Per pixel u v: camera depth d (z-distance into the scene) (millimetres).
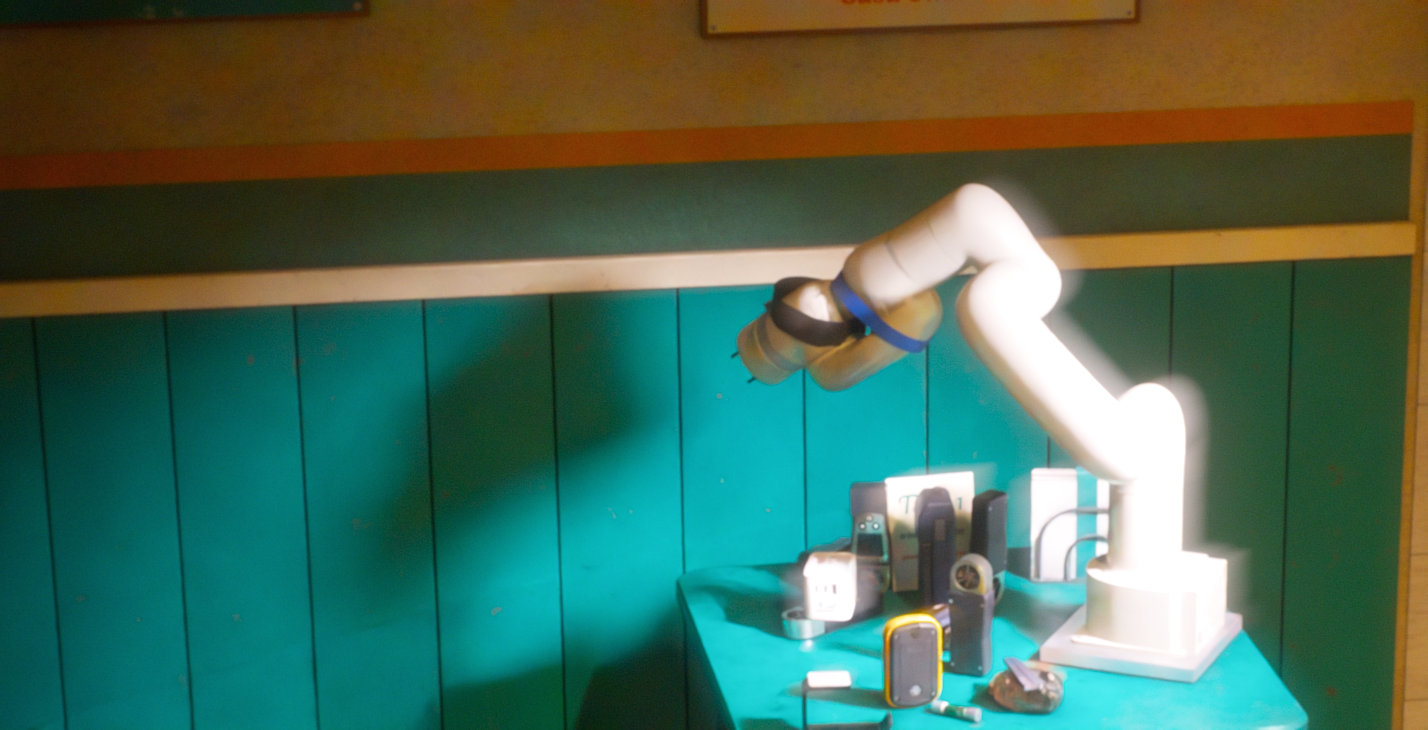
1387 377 4910
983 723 4176
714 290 4742
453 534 4796
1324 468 4938
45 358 4647
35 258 4617
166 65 4565
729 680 4292
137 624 4775
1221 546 4953
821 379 4372
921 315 4311
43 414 4670
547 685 4881
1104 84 4741
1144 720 4183
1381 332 4888
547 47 4624
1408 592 5026
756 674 4309
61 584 4744
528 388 4748
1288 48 4760
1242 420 4900
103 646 4778
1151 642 4307
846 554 4442
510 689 4875
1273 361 4880
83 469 4700
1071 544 4563
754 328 4422
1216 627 4369
